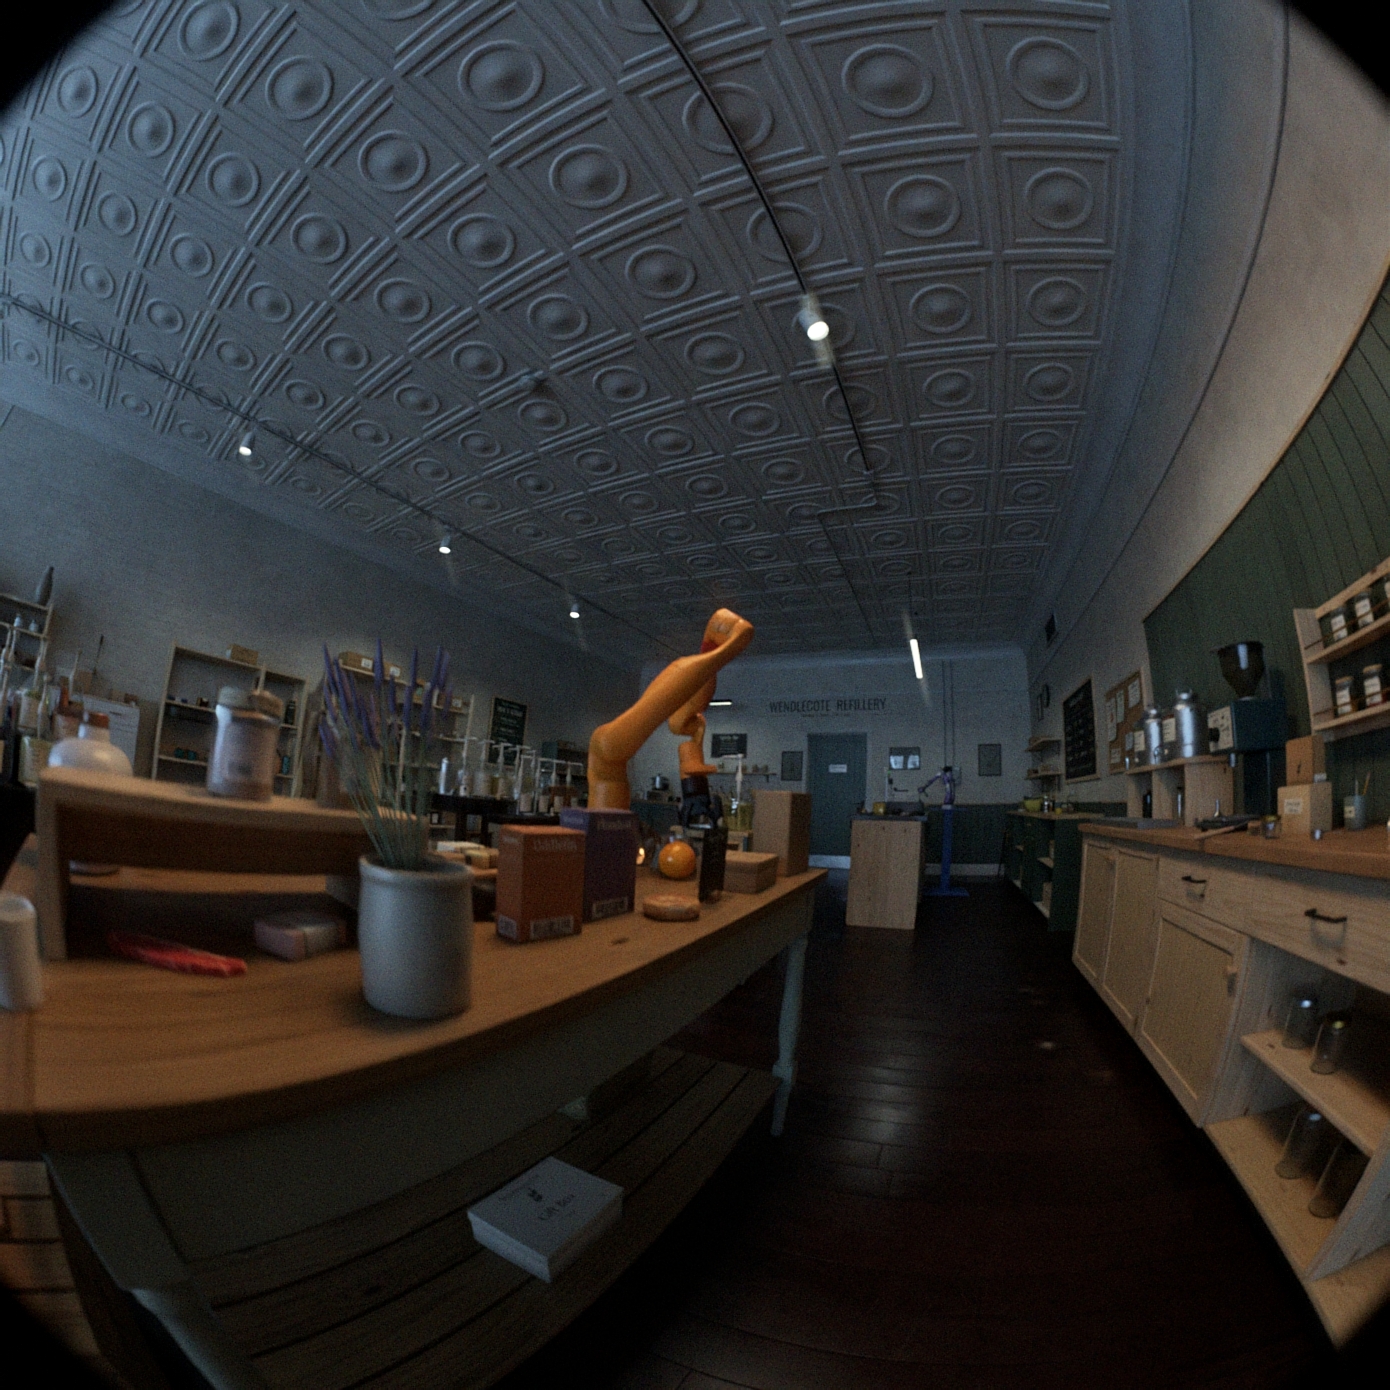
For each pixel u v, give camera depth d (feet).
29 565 4.721
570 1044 1.413
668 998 1.995
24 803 2.523
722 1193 2.872
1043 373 6.781
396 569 15.852
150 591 8.191
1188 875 3.512
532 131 3.462
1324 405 1.767
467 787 10.185
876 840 12.813
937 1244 1.997
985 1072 4.496
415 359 7.408
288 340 6.128
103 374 4.599
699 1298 1.711
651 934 2.080
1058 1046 4.710
